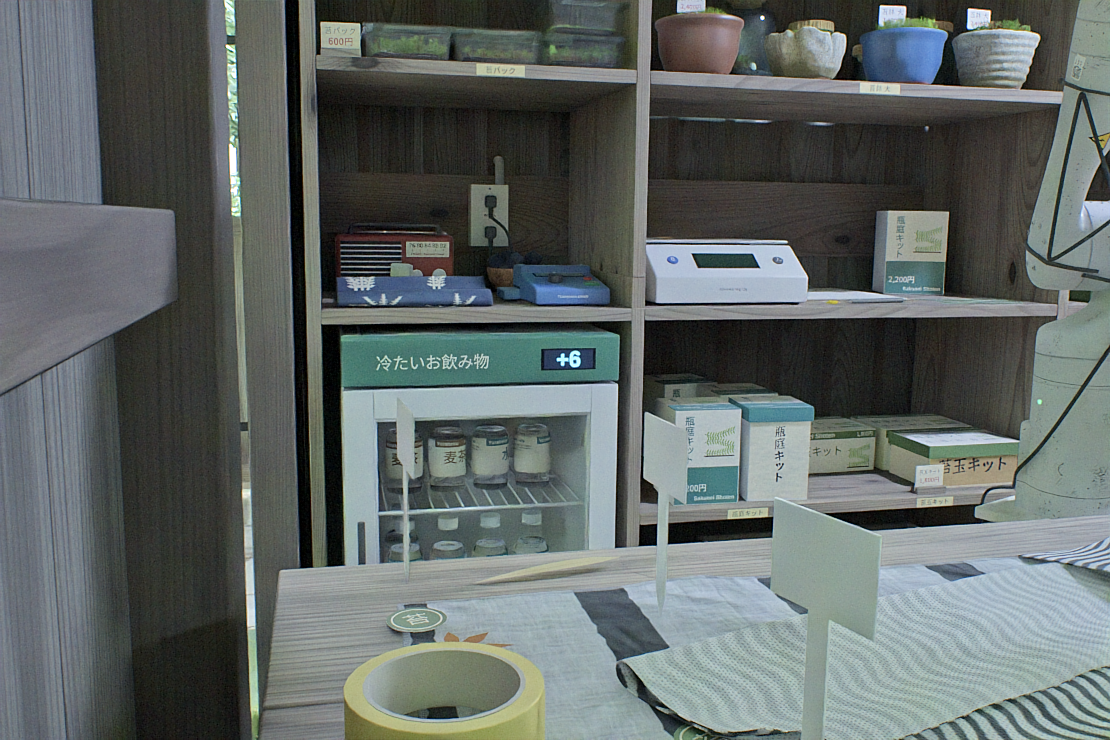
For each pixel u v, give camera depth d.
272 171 1.459
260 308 1.484
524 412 1.580
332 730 0.389
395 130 1.970
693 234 2.111
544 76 1.545
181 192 0.482
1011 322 1.945
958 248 2.103
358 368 1.510
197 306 0.491
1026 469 1.074
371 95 1.771
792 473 1.774
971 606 0.501
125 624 0.493
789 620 0.467
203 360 0.496
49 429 0.367
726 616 0.505
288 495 1.534
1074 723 0.395
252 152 1.449
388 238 1.855
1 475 0.311
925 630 0.480
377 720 0.343
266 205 1.464
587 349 1.588
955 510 2.134
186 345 0.493
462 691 0.402
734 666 0.431
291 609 0.511
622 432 1.702
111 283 0.335
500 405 1.569
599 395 1.604
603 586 0.548
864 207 2.193
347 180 1.933
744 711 0.400
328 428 2.026
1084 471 1.019
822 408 2.271
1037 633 0.480
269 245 1.473
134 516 0.499
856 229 2.196
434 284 1.674
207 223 0.487
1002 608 0.507
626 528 1.691
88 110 0.440
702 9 1.735
